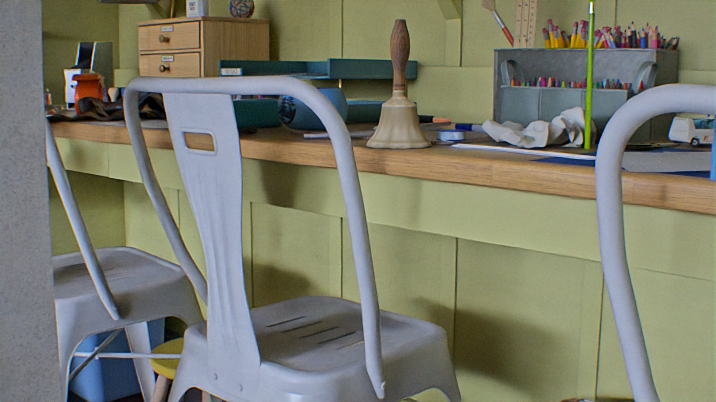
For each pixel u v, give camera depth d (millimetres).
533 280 1518
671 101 617
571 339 1476
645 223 844
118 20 2399
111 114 1637
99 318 1519
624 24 1334
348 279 1856
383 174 1090
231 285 1133
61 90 2296
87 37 2333
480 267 1599
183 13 2171
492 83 1506
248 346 1143
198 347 1242
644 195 772
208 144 1237
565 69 1300
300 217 1942
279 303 1441
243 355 1152
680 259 822
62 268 1700
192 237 2260
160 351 1932
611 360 1425
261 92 990
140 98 1620
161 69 1845
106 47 2171
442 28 1592
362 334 1290
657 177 764
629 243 859
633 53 1217
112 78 2222
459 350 1659
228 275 1130
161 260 1752
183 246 1348
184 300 1644
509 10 1483
